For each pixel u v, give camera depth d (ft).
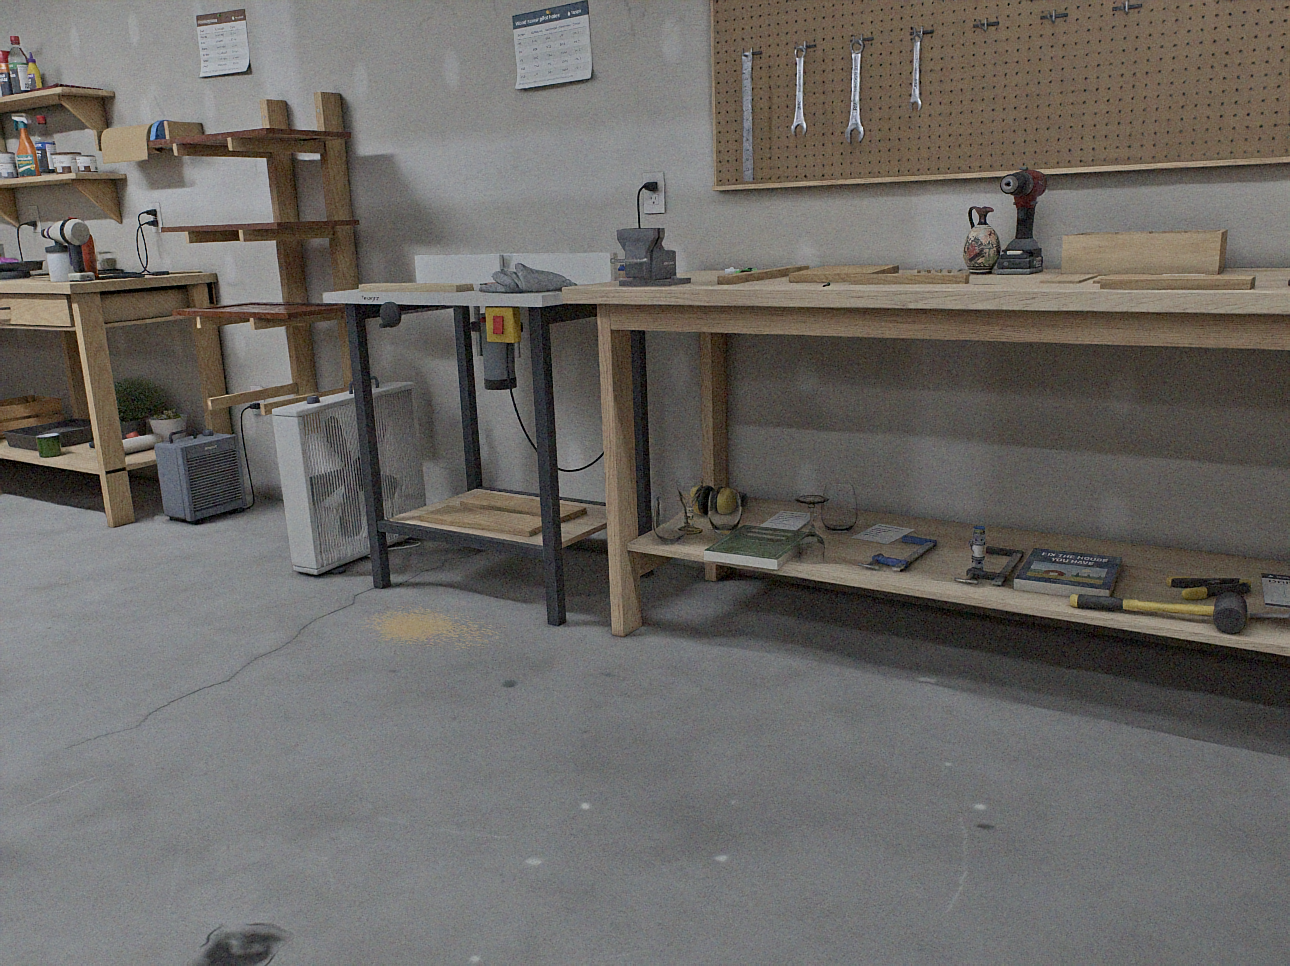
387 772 7.114
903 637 9.015
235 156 12.204
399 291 9.732
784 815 6.436
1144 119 7.861
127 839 6.442
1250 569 7.916
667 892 5.748
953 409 9.192
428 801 6.739
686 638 9.166
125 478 13.348
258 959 5.338
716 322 8.070
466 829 6.414
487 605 10.127
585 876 5.914
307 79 12.405
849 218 9.311
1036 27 8.110
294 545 11.118
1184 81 7.750
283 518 13.420
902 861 5.942
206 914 5.708
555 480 9.278
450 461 12.531
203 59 13.276
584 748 7.337
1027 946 5.229
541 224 11.082
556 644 9.141
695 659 8.728
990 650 8.689
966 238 8.143
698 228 10.119
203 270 14.183
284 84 12.622
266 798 6.846
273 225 11.114
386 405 11.693
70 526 13.418
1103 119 8.005
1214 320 6.293
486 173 11.317
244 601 10.482
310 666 8.875
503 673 8.597
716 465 10.308
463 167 11.464
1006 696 7.873
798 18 9.072
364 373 10.210
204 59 13.266
